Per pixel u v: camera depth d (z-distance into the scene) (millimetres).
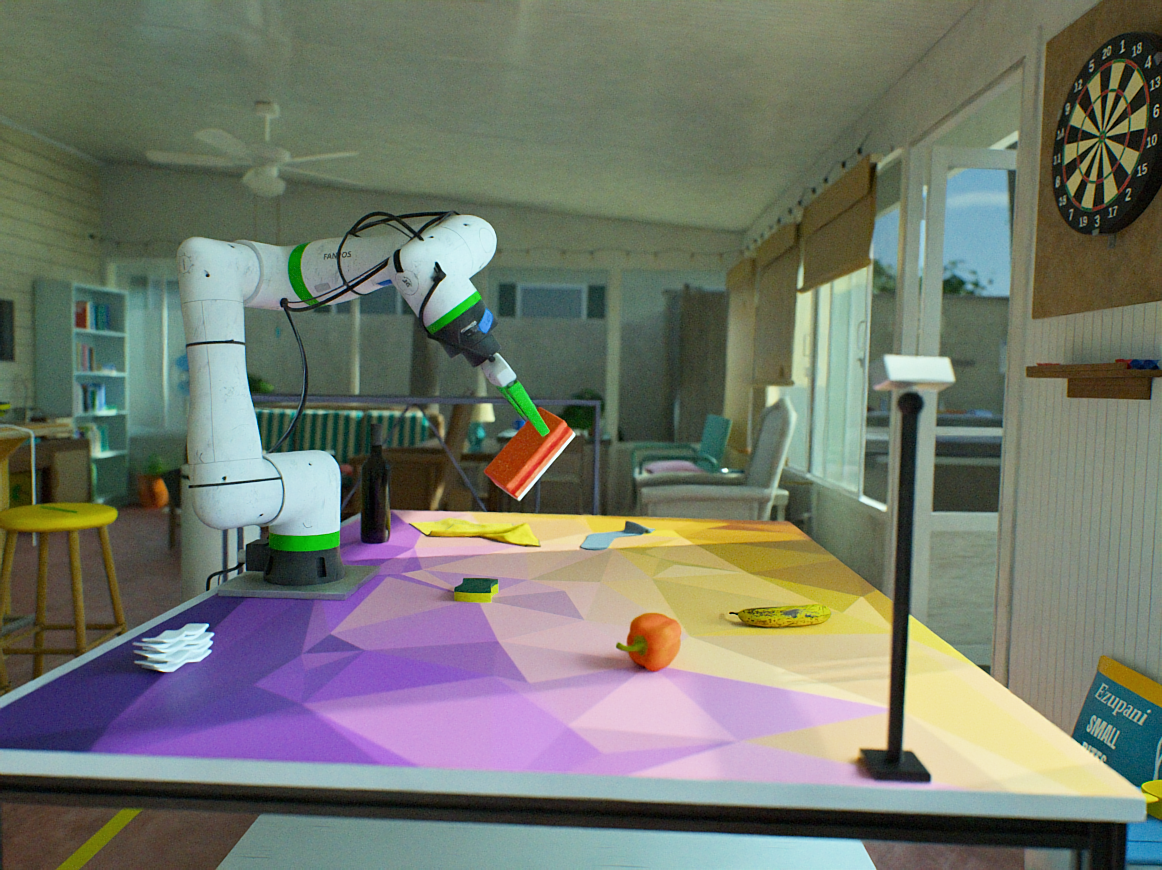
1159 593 1864
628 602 1631
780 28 3214
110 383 7270
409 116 4923
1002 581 2541
